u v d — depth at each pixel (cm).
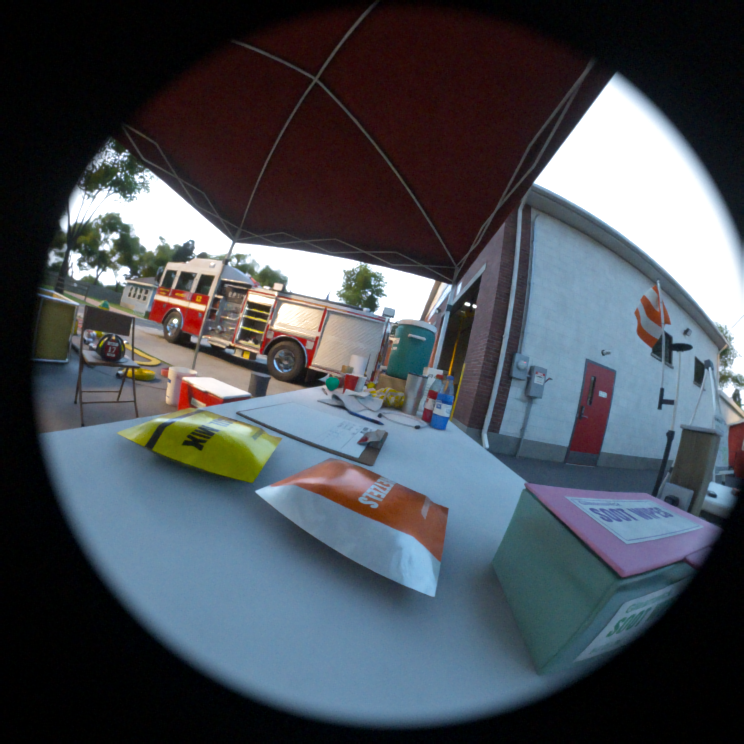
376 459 37.2
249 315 504.3
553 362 329.4
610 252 348.3
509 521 24.0
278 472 23.9
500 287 334.3
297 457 29.5
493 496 31.3
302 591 9.9
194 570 7.7
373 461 35.4
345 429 48.4
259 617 6.9
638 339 338.2
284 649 5.5
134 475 11.5
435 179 126.0
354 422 56.5
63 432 7.9
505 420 322.1
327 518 14.7
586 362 330.2
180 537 9.3
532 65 34.0
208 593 6.7
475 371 347.8
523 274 337.0
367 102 84.1
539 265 339.1
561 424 323.7
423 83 62.1
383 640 7.6
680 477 24.5
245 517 14.7
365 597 10.8
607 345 334.5
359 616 9.1
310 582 10.9
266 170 142.9
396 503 17.9
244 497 17.2
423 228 182.6
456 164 106.0
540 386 313.4
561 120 45.5
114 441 13.1
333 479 19.4
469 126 77.6
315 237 218.0
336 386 101.6
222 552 10.2
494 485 35.9
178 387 152.8
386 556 12.5
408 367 135.3
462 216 148.2
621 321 338.8
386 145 115.3
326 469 21.4
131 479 10.9
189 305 470.8
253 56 43.9
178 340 478.9
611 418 326.6
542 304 334.7
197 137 84.2
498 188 108.5
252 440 22.7
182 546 8.8
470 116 71.7
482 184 111.6
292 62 56.8
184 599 5.4
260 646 5.1
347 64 60.1
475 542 19.2
